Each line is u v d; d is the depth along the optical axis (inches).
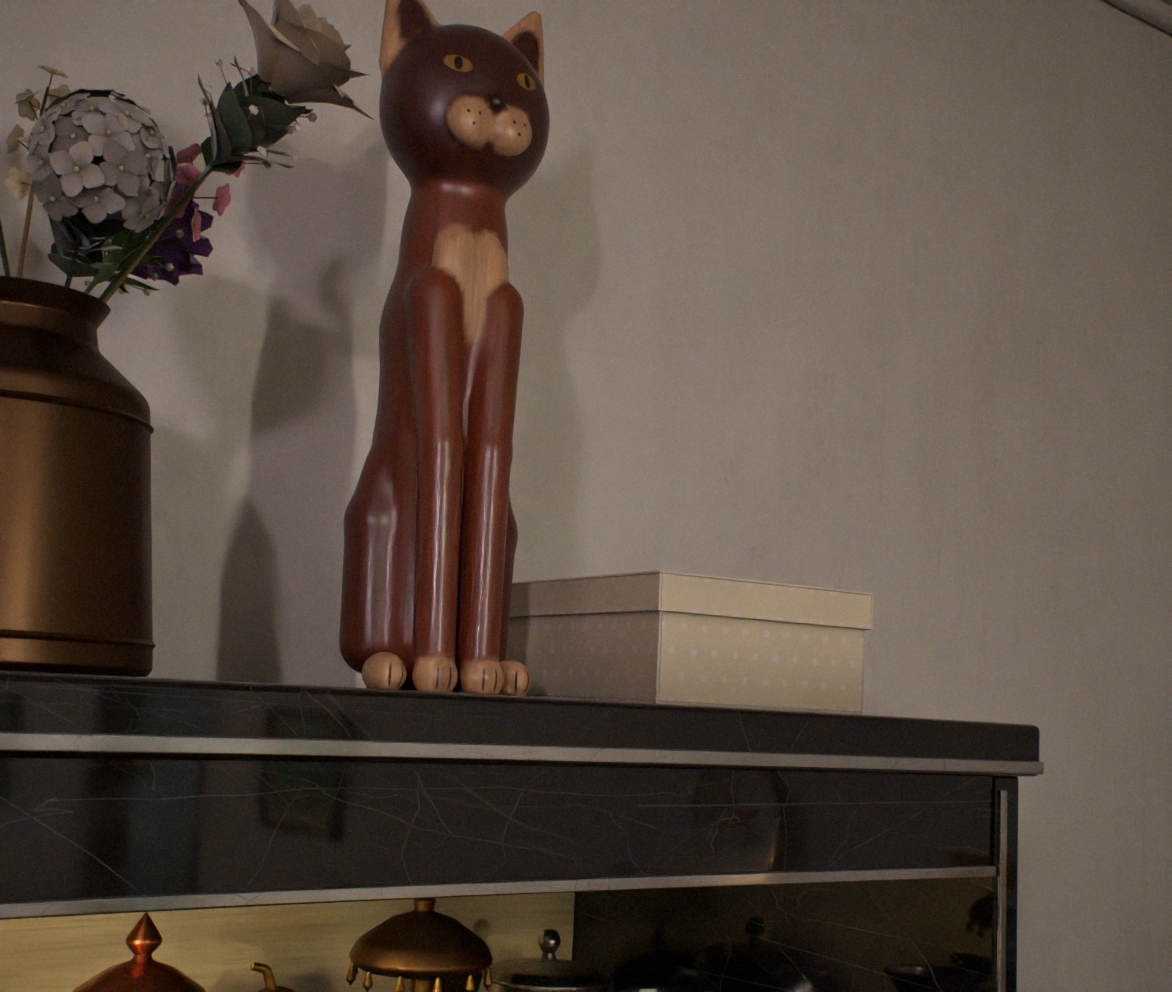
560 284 49.22
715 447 52.93
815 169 56.65
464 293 35.09
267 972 30.90
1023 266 63.86
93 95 27.76
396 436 34.94
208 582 41.46
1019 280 63.66
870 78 58.72
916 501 59.11
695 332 52.65
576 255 49.68
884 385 58.35
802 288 55.93
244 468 42.27
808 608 36.03
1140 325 68.71
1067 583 64.56
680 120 52.73
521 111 35.51
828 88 57.28
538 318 48.62
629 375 50.77
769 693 35.43
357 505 34.84
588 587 36.44
